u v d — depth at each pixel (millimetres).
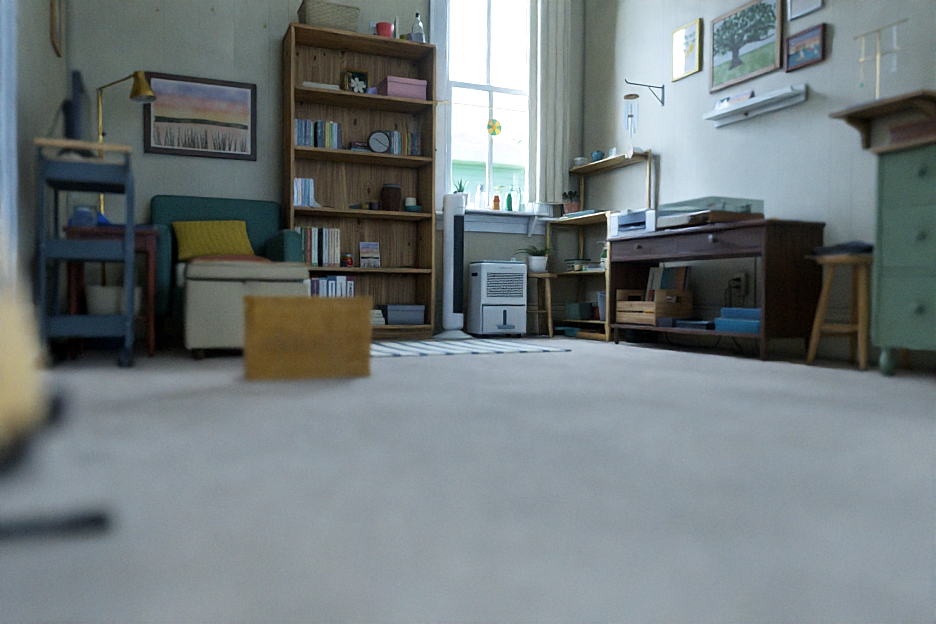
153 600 645
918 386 2286
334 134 4299
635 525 870
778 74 3579
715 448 1318
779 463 1203
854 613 632
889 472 1148
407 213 4412
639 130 4621
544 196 4938
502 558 756
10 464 554
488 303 4582
